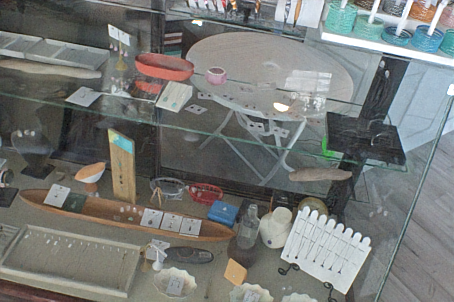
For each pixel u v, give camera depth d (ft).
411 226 7.406
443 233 7.372
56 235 4.676
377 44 2.981
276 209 4.930
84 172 5.141
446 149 9.765
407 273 6.497
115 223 4.837
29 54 4.180
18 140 5.066
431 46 2.954
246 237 4.764
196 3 3.042
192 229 4.912
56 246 4.554
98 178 5.221
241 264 4.634
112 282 4.306
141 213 5.131
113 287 4.260
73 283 4.145
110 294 4.196
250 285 4.460
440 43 2.975
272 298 4.350
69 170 5.566
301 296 4.450
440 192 8.355
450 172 8.999
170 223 5.010
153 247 4.784
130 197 5.128
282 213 4.894
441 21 3.175
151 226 4.958
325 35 2.993
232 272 4.517
